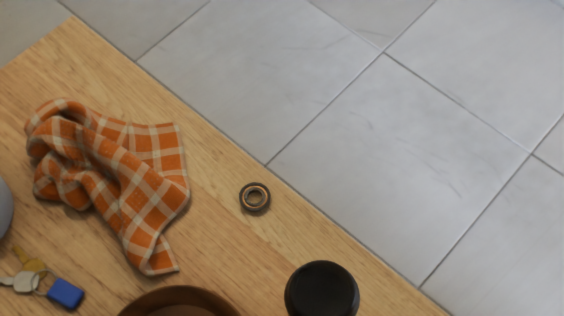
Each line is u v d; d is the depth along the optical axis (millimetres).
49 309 715
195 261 742
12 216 763
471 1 1951
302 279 623
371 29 1899
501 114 1778
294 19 1911
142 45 1862
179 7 1925
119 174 744
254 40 1875
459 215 1645
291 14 1919
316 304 614
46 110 777
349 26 1902
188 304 713
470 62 1852
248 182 787
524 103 1794
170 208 755
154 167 788
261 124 1753
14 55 1840
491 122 1766
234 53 1854
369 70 1836
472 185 1682
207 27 1893
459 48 1873
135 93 840
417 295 728
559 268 1587
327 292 619
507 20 1921
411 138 1741
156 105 833
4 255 742
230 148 807
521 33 1901
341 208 1648
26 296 721
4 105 829
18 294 722
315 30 1894
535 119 1772
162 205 751
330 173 1691
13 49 1849
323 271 627
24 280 725
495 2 1950
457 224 1634
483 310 1538
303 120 1760
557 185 1686
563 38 1895
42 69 854
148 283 730
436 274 1575
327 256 747
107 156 746
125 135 803
